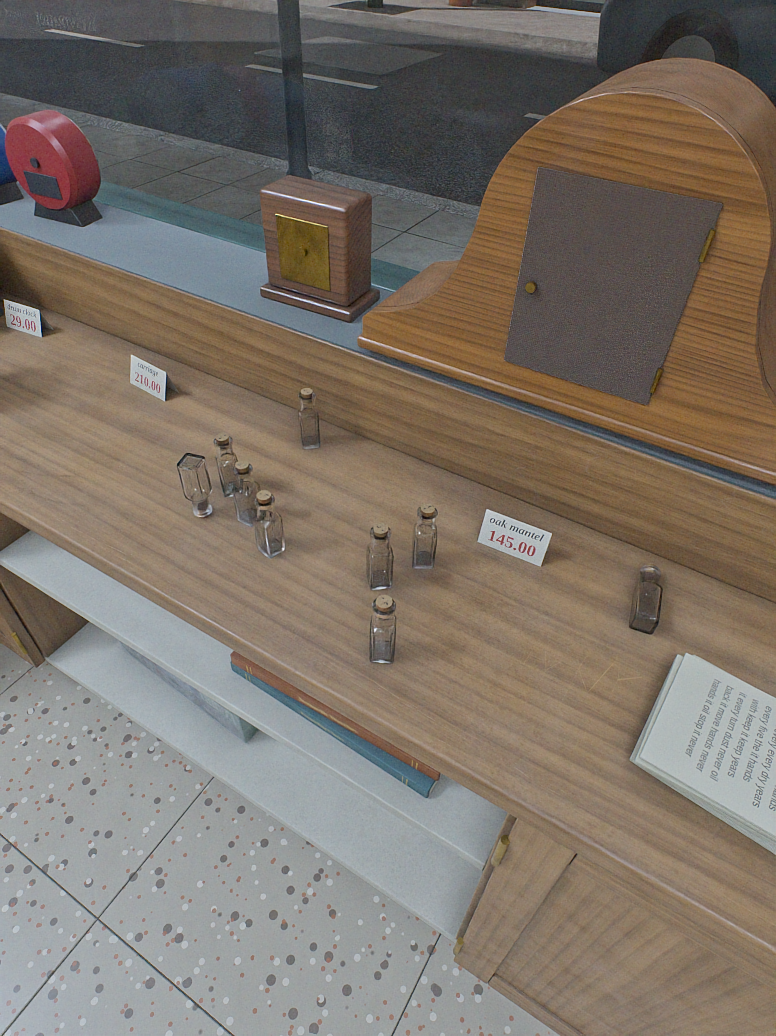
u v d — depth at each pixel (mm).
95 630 1087
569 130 415
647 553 583
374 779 679
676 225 415
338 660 495
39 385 743
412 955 847
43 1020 789
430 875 835
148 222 835
